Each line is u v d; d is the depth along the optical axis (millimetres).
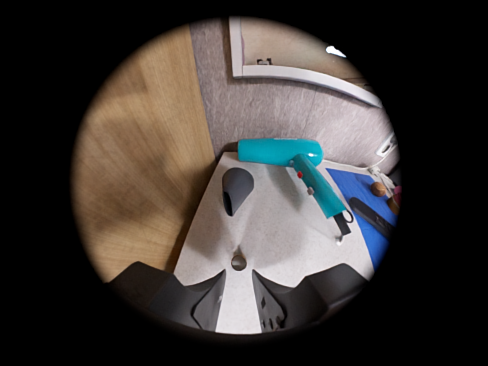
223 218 153
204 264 104
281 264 97
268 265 99
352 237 95
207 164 281
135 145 76
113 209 57
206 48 108
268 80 151
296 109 185
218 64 136
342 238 97
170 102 109
